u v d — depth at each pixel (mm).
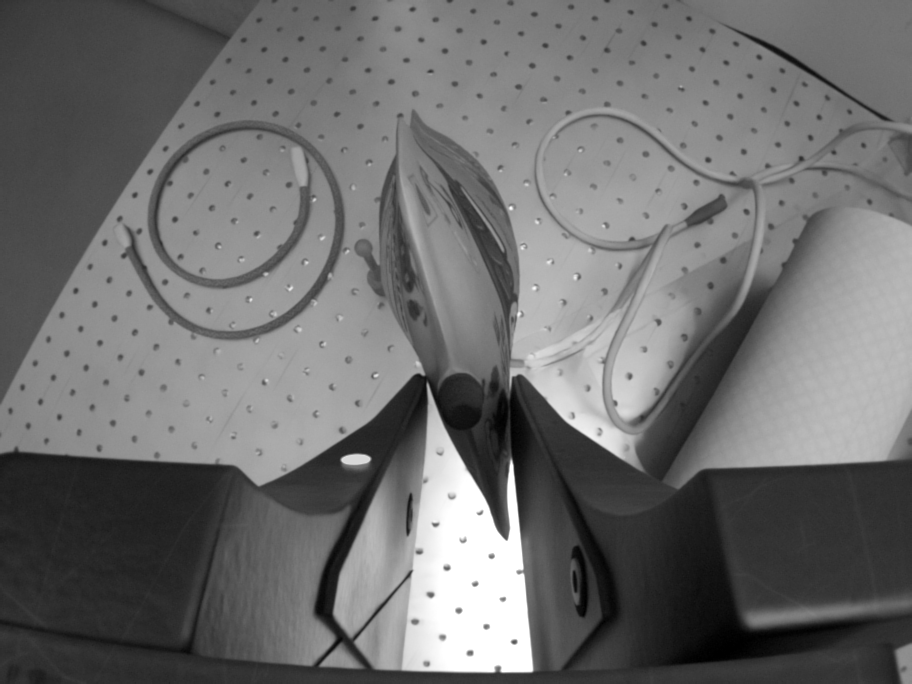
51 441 509
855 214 384
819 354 366
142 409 512
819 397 358
